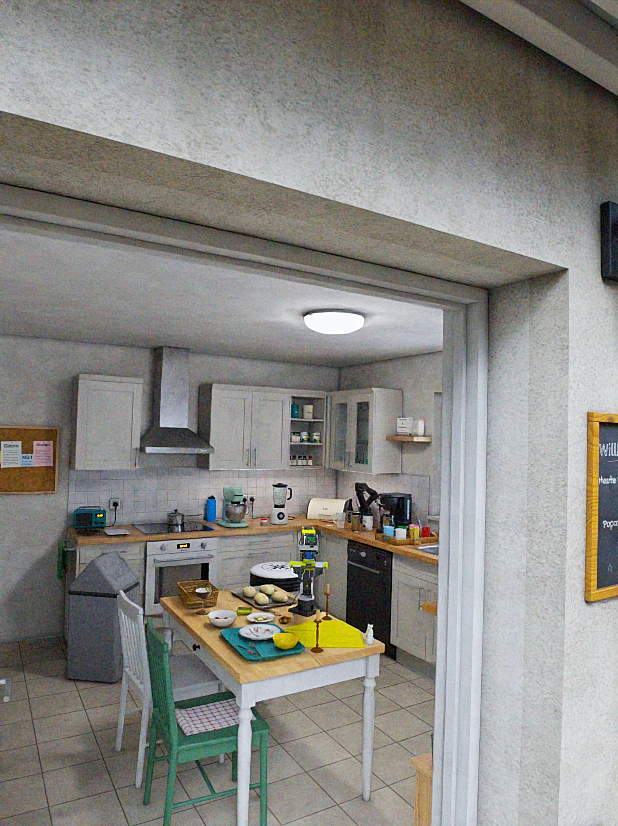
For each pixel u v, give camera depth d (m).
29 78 0.573
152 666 2.535
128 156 0.656
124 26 0.625
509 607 1.121
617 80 1.044
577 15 0.952
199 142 0.670
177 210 0.817
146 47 0.638
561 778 1.003
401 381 5.252
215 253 0.915
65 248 2.312
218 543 4.792
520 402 1.121
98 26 0.610
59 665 4.055
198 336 4.401
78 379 4.482
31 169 0.691
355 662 2.617
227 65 0.690
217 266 0.947
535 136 0.997
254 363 5.639
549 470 1.057
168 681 2.247
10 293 3.111
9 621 4.463
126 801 2.565
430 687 3.887
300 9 0.747
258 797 2.635
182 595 3.202
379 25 0.817
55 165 0.680
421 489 4.938
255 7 0.711
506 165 0.954
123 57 0.624
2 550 4.451
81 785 2.668
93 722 3.271
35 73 0.576
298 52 0.744
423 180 0.854
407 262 1.035
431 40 0.871
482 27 0.933
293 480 5.832
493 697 1.143
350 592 4.786
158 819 2.451
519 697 1.088
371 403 5.085
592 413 1.047
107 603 3.807
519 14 0.889
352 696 3.727
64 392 4.720
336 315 3.319
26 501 4.551
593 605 1.058
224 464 5.101
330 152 0.767
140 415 4.720
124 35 0.625
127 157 0.658
